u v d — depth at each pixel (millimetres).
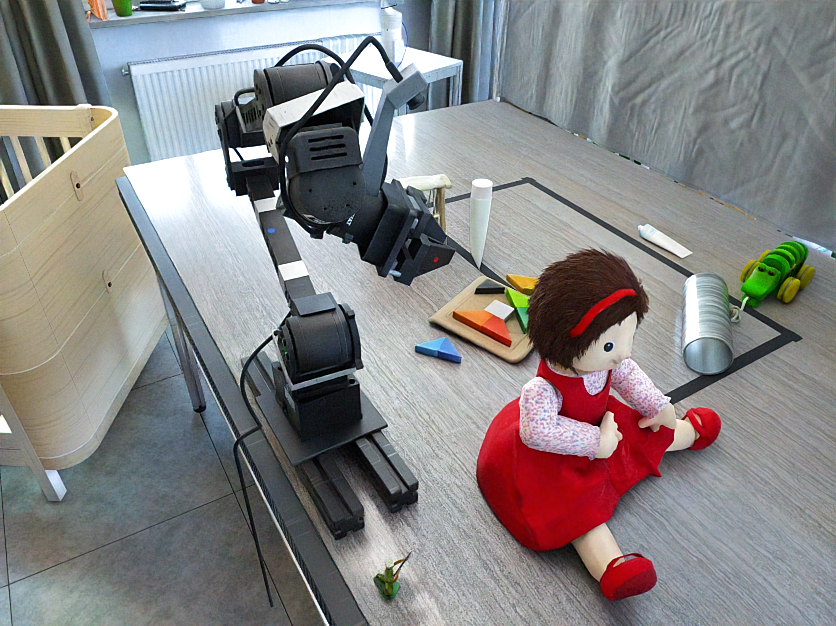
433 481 824
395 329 1085
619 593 654
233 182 954
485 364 1015
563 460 726
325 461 796
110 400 1850
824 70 1231
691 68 1481
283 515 780
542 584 709
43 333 1514
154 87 2932
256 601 1573
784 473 843
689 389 975
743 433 901
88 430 1733
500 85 2083
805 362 1033
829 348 1064
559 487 723
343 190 516
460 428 901
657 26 1527
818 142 1277
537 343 693
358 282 1201
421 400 945
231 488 1854
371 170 572
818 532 768
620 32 1620
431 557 734
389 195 589
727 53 1392
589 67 1750
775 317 1134
